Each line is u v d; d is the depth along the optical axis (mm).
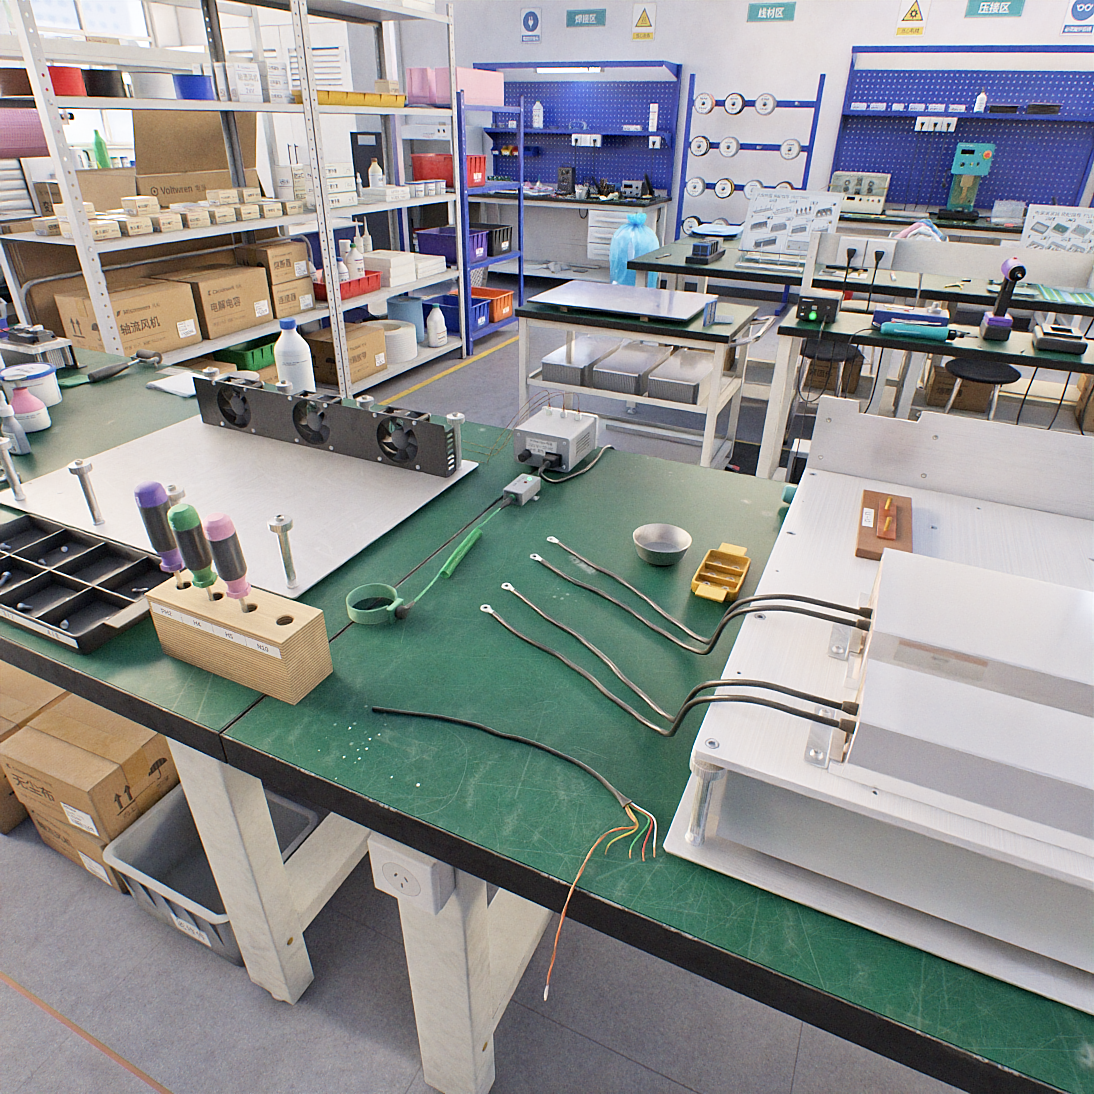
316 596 965
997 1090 500
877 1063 1206
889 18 5264
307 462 1315
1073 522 915
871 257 2368
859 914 575
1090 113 4997
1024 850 494
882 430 981
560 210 6941
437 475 1272
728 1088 1172
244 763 751
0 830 1552
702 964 576
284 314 3354
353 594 943
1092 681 545
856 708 568
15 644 867
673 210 6509
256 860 1063
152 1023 1240
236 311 3095
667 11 5834
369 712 778
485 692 809
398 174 4447
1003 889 525
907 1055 523
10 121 2774
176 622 813
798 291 6373
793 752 570
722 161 6163
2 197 6604
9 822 1563
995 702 535
